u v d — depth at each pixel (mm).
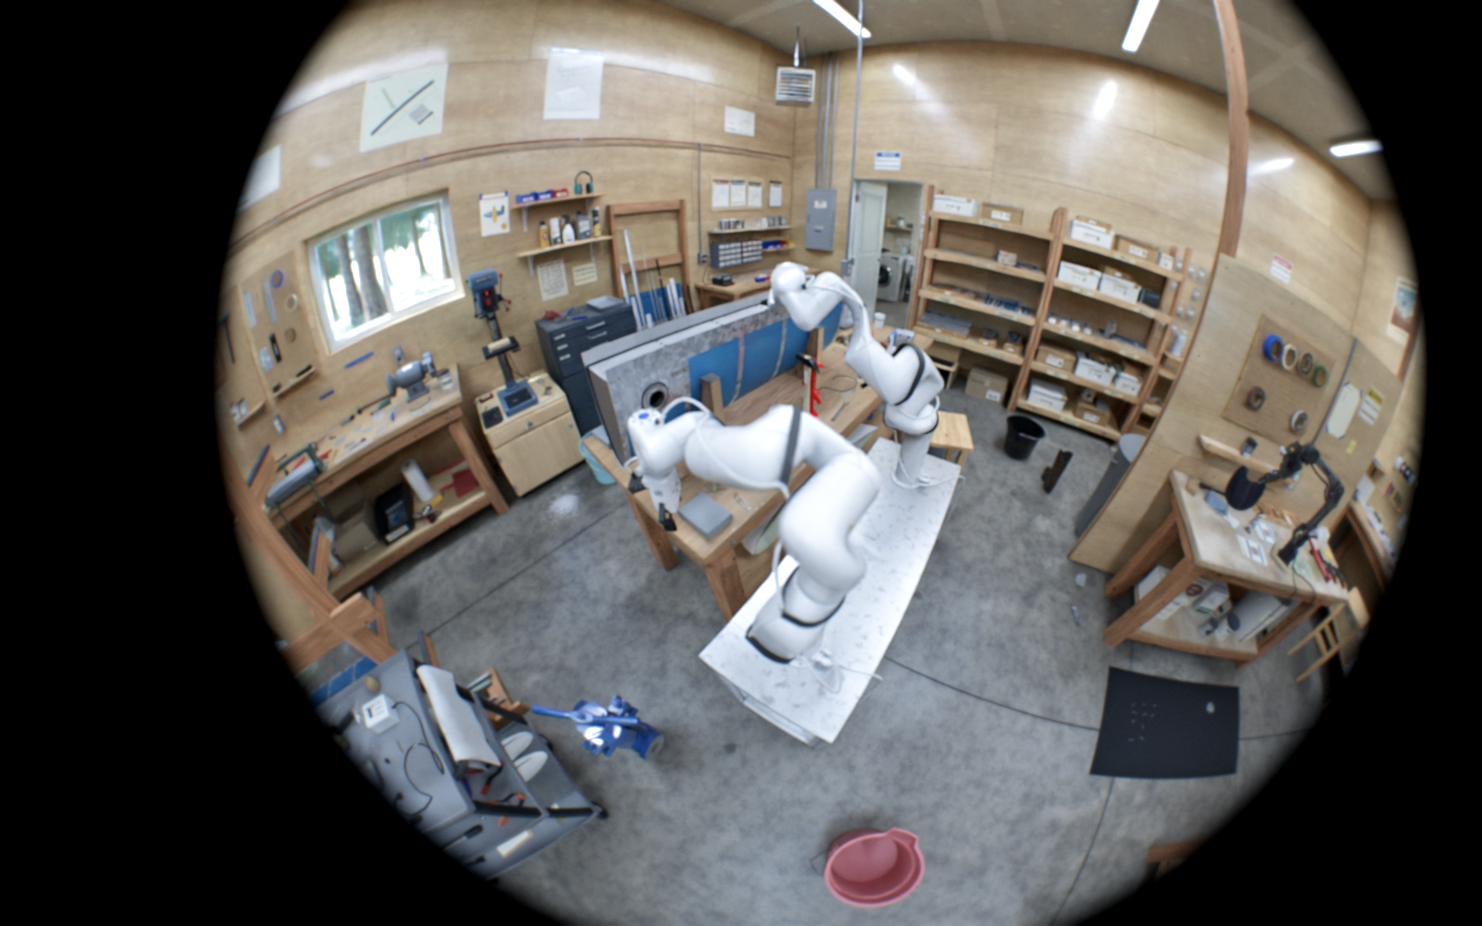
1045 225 2627
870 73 2838
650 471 640
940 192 2992
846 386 1615
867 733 879
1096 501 1613
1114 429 2563
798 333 1412
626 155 2159
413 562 963
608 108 1838
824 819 544
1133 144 1797
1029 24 1571
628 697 891
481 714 351
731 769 708
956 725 872
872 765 752
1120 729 603
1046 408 2881
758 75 2826
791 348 1422
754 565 1397
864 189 3742
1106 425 2625
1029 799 482
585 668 946
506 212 1556
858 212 3798
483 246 1499
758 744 820
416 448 1305
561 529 1590
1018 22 1601
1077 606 1284
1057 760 603
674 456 573
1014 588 1459
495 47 880
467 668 668
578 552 1486
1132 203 2042
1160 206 1877
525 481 1663
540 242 1861
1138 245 1914
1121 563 1350
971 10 1641
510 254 1693
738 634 694
